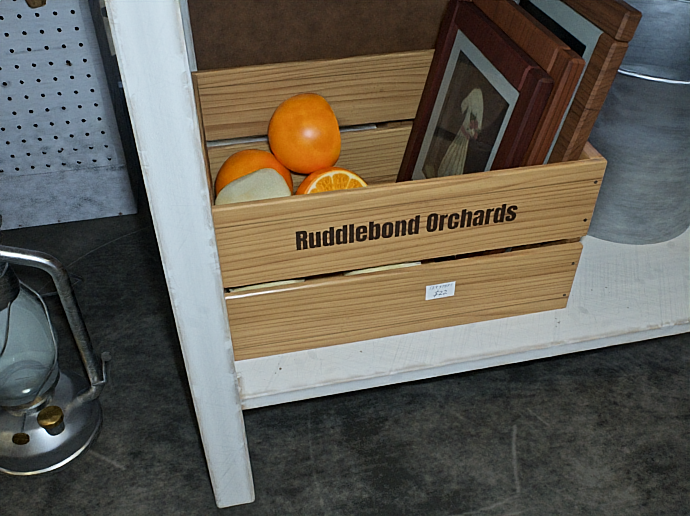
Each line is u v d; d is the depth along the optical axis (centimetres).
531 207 68.1
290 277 67.2
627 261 85.8
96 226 121.9
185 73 45.8
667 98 72.6
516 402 91.2
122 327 102.3
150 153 49.0
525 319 77.9
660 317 78.0
